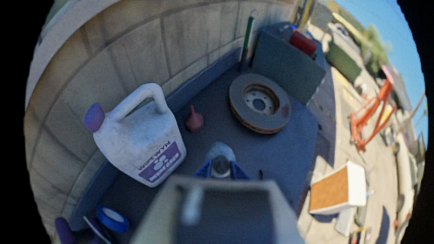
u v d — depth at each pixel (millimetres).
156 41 281
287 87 836
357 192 587
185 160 416
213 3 354
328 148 1558
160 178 340
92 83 169
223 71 663
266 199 54
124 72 244
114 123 170
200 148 445
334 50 2997
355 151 1592
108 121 160
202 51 469
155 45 286
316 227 980
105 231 204
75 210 142
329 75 2907
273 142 490
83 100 159
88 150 209
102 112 145
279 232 52
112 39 169
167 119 270
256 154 457
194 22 349
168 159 320
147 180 292
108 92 224
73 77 112
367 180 1127
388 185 1099
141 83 312
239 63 742
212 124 501
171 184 85
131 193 323
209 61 546
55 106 77
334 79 2870
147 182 299
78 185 177
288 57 702
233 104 498
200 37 414
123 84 258
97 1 72
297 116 579
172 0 237
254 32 746
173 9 260
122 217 259
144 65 291
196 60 474
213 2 351
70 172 144
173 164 360
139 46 245
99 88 194
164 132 256
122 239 228
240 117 478
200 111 526
